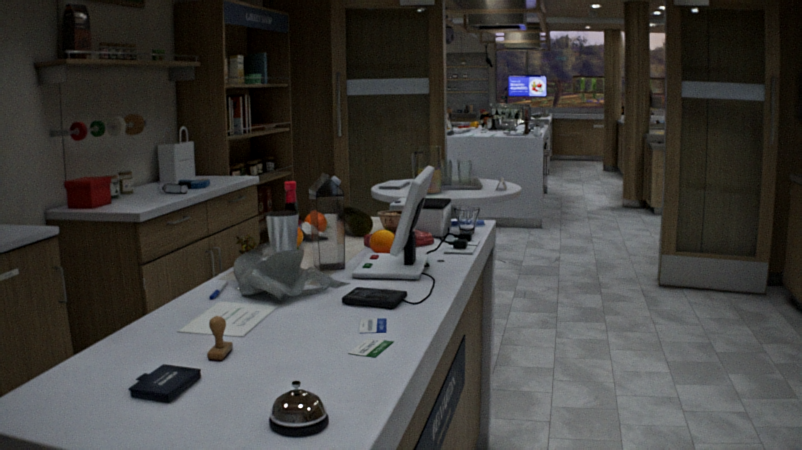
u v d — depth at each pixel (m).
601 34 13.076
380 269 1.762
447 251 1.992
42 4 2.804
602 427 2.774
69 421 0.956
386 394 1.075
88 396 1.047
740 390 3.013
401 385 1.108
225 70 4.090
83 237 2.902
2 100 2.622
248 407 1.028
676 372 3.283
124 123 3.300
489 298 2.470
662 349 3.598
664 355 3.513
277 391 1.087
